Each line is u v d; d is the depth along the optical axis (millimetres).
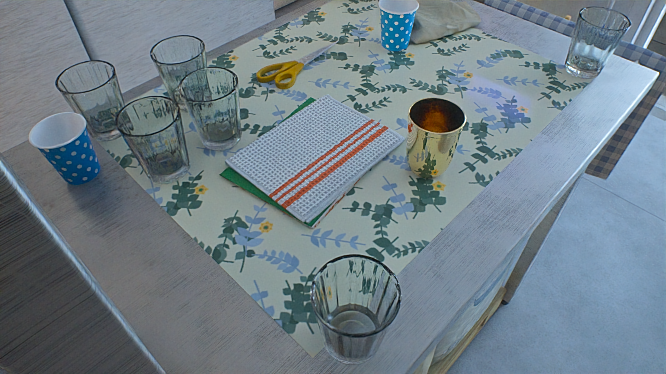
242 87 856
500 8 1093
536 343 1451
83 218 652
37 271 91
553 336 1466
